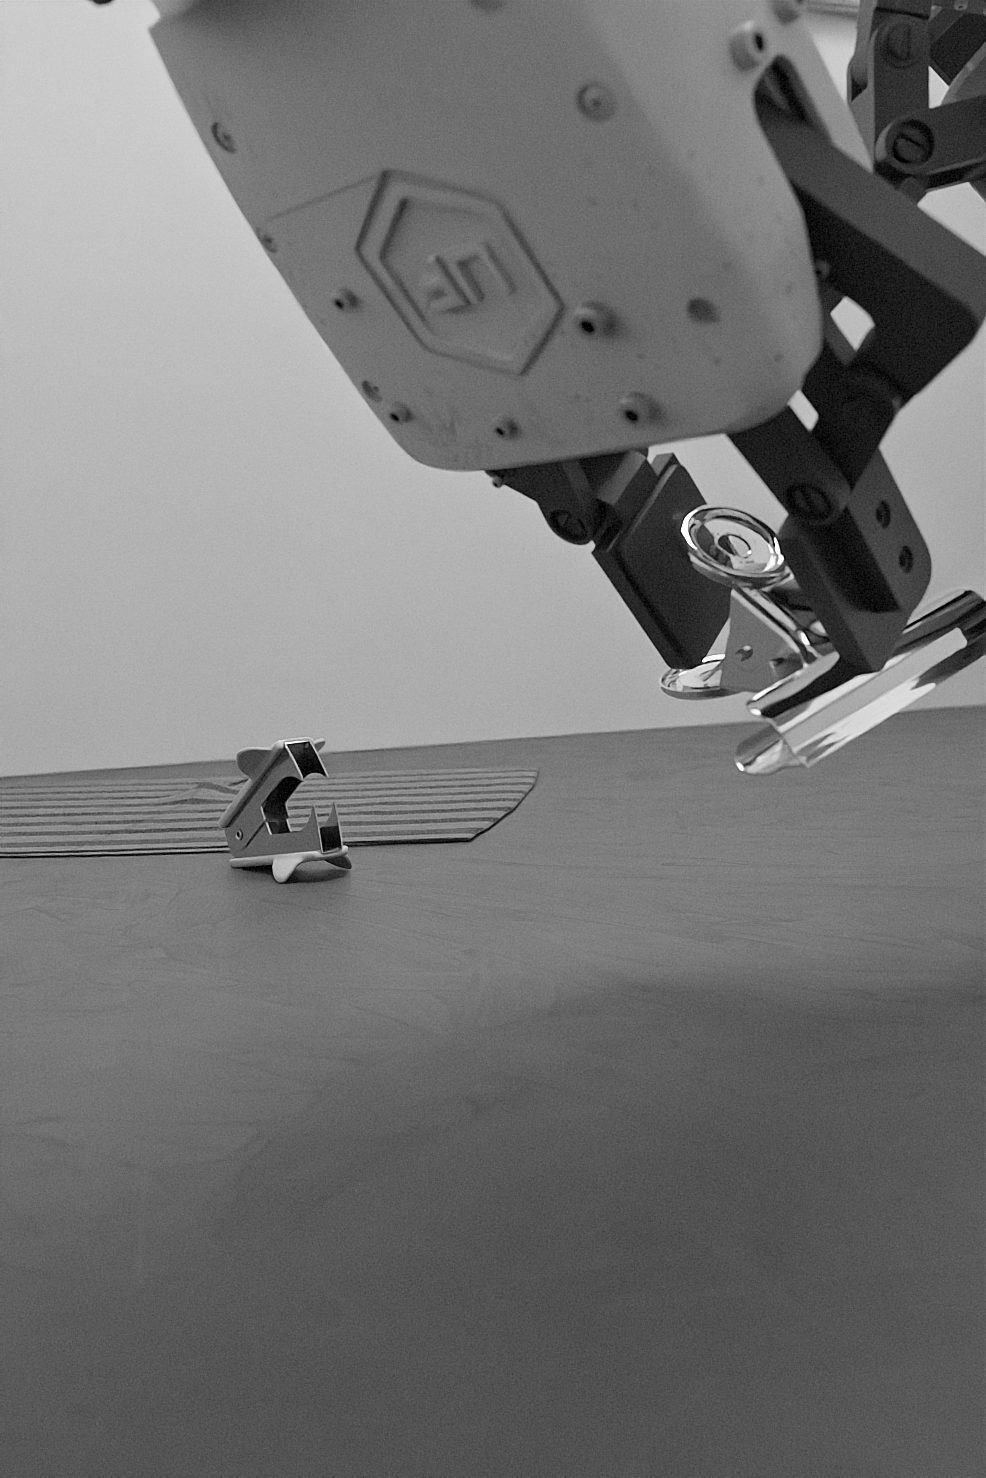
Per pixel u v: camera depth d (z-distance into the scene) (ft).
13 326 2.772
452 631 3.086
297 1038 0.916
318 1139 0.732
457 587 3.083
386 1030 0.925
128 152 2.813
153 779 2.580
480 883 1.431
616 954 1.102
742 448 0.783
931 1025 0.879
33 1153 0.732
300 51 0.657
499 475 0.954
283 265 0.807
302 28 0.646
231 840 1.609
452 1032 0.913
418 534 3.048
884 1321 0.519
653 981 1.016
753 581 0.925
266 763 1.521
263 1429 0.468
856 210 0.657
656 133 0.600
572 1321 0.530
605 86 0.591
